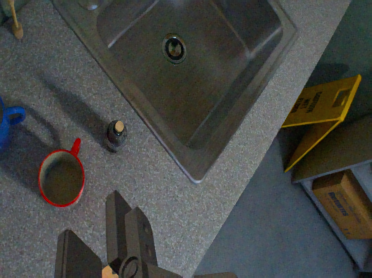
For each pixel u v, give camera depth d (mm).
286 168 1884
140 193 637
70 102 617
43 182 534
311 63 896
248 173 742
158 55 901
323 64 1655
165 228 643
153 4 926
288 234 1833
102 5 679
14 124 545
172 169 673
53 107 602
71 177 586
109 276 577
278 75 836
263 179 1837
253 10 928
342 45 1503
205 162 702
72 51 637
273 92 818
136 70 867
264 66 820
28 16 613
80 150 607
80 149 608
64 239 158
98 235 590
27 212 549
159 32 916
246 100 776
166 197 656
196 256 656
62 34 635
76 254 159
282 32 874
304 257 1848
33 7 621
